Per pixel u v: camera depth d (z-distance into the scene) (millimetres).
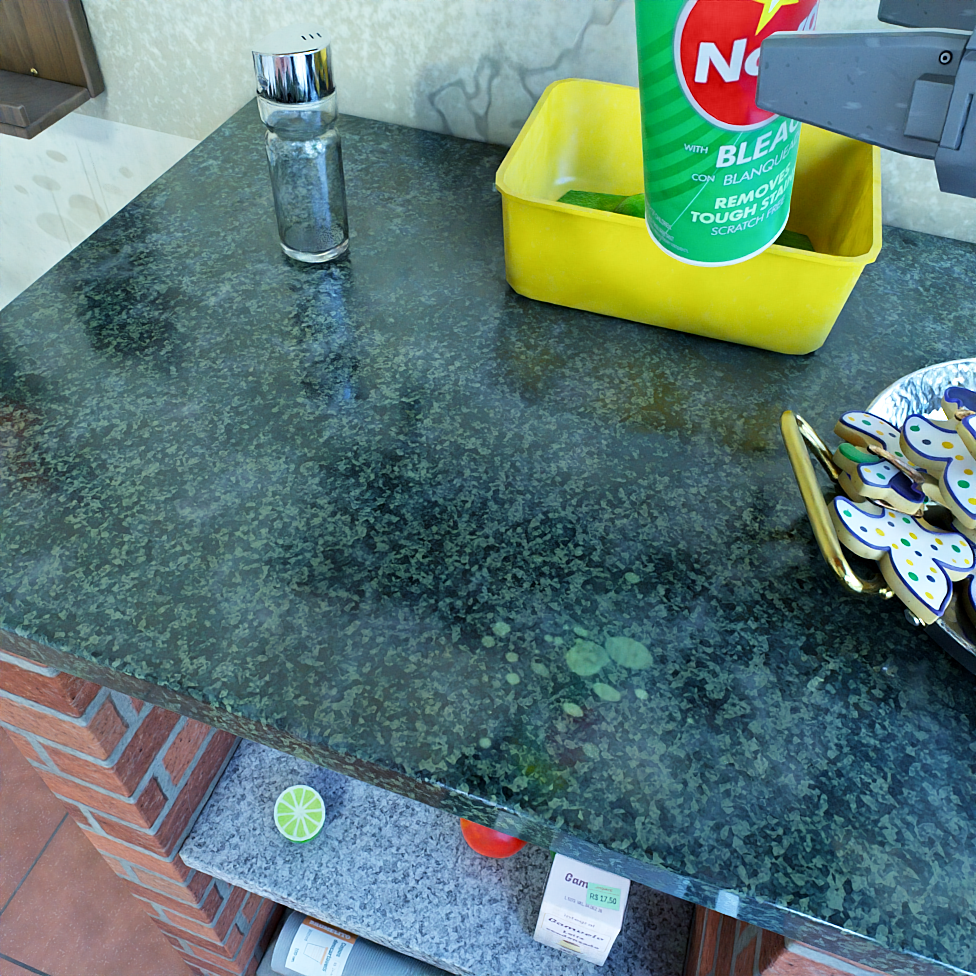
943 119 238
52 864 1239
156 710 672
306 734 392
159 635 422
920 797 382
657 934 746
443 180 720
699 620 440
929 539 428
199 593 439
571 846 377
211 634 424
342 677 411
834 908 350
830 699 413
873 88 252
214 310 593
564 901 667
